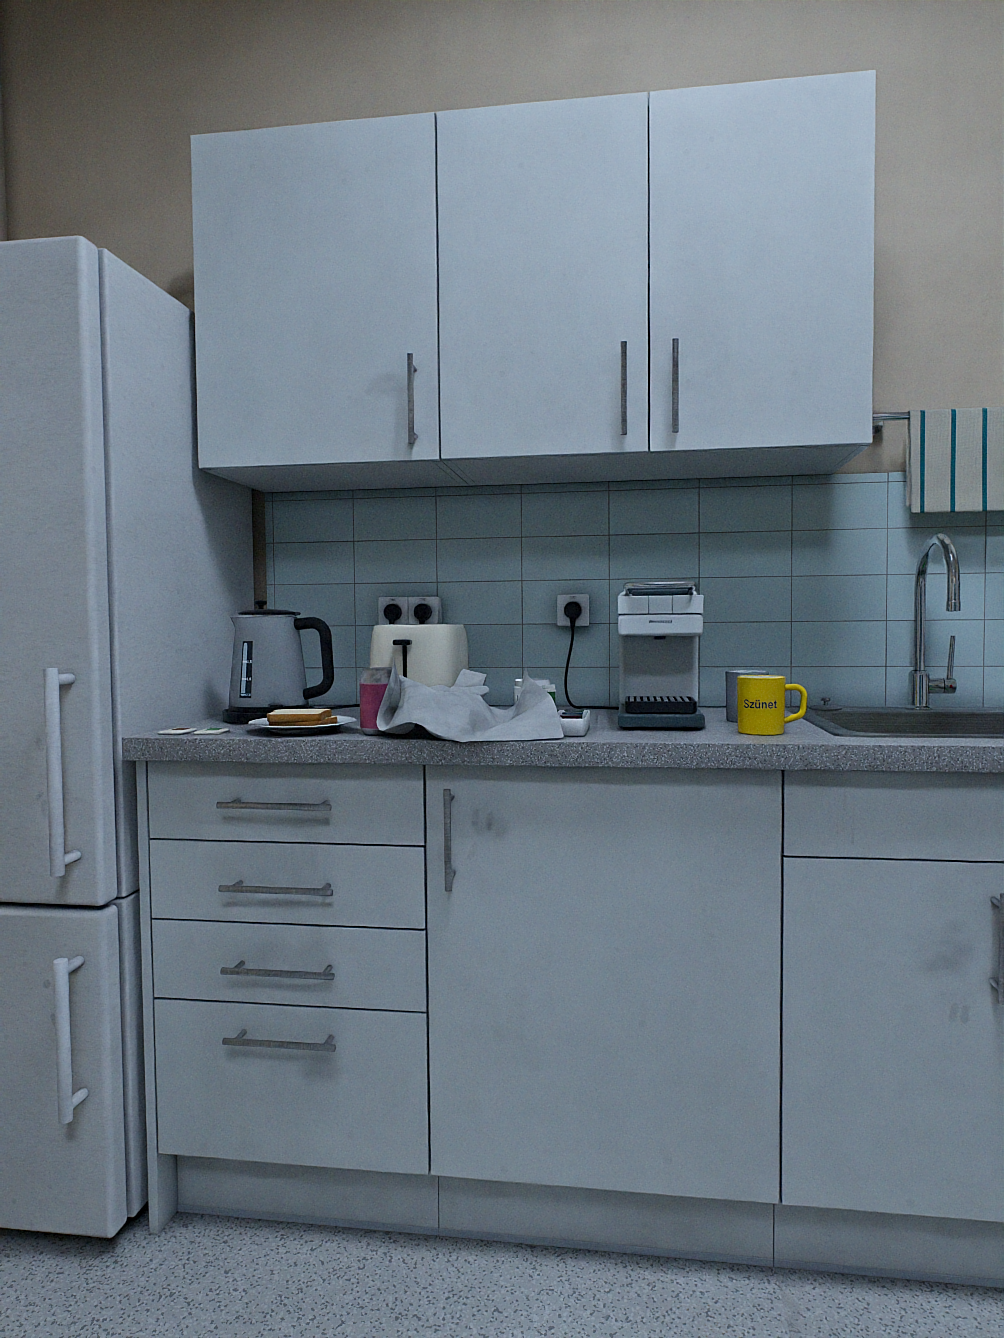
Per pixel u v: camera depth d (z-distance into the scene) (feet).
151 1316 4.528
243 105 6.706
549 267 5.362
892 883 4.455
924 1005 4.460
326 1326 4.453
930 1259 4.723
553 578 6.510
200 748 4.820
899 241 6.082
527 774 4.698
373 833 4.837
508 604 6.567
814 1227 4.804
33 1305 4.610
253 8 6.659
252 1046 4.849
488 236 5.406
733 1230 4.869
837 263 5.124
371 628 6.728
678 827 4.596
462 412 5.481
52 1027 4.892
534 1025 4.758
